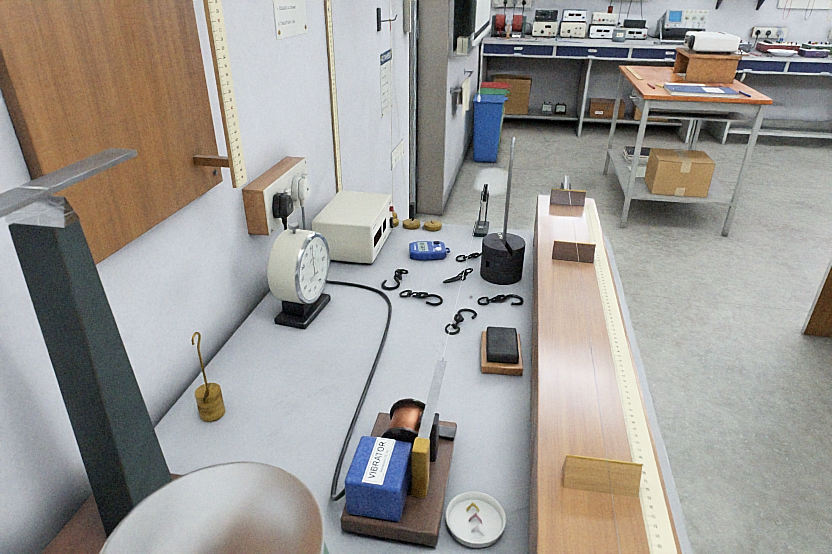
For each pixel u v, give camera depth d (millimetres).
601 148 4740
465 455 671
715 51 3162
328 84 1252
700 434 1806
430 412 608
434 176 3299
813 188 3895
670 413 1891
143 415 507
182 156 710
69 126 529
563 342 727
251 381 789
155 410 732
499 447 683
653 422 723
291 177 998
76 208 547
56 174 416
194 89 722
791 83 5044
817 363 2141
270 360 832
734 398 1961
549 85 5434
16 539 534
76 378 448
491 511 599
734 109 2859
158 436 695
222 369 812
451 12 2919
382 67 1694
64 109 521
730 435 1803
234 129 709
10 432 516
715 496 1592
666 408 1913
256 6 894
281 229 1075
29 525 547
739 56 3120
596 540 474
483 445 686
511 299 992
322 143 1251
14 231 396
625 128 5358
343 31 1317
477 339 884
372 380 793
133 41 603
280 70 1003
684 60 3473
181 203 718
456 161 3941
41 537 564
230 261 891
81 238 413
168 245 726
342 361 831
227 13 811
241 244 921
